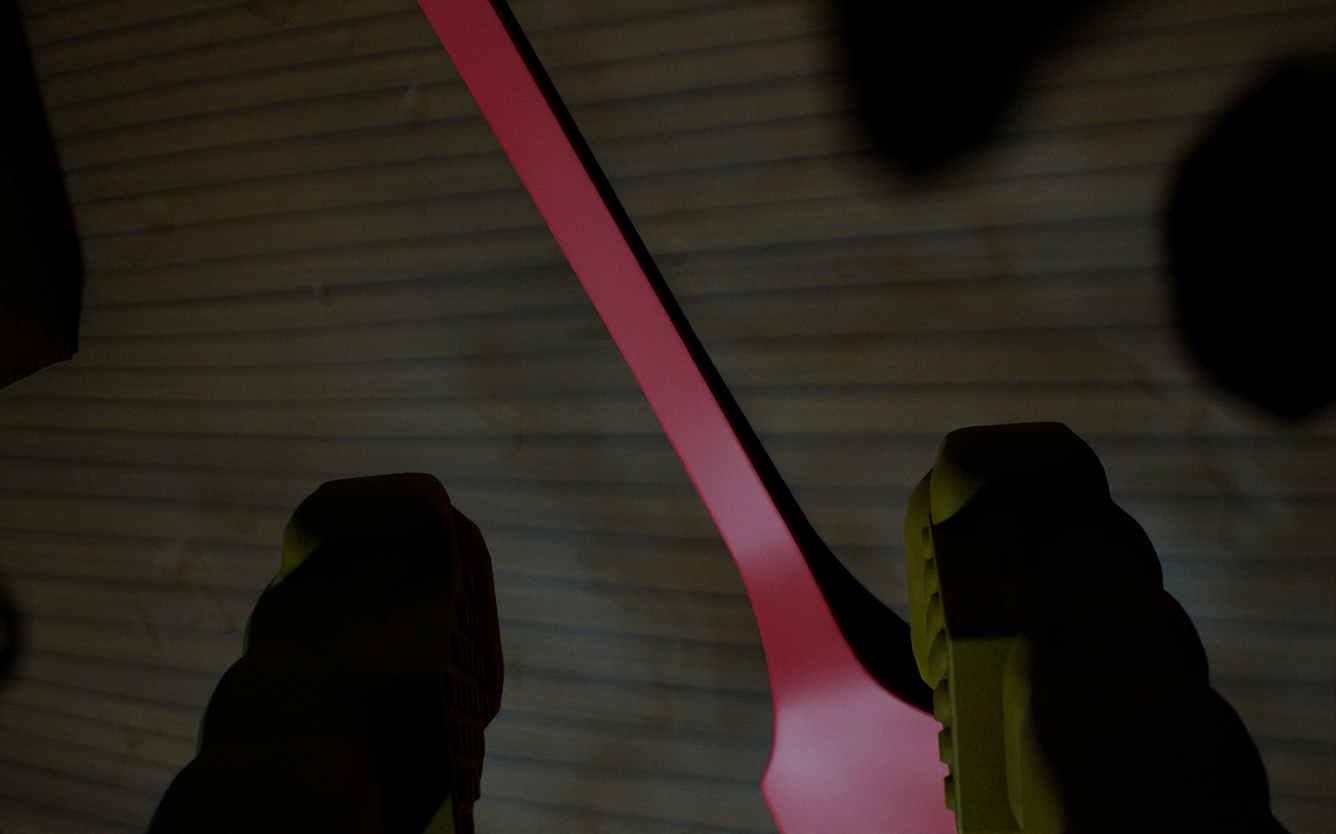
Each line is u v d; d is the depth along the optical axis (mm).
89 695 325
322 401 262
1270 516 192
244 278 260
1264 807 114
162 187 261
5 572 323
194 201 259
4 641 333
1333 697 196
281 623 160
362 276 247
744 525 227
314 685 143
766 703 240
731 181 210
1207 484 194
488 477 250
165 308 271
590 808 267
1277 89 173
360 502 165
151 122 257
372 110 234
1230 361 187
